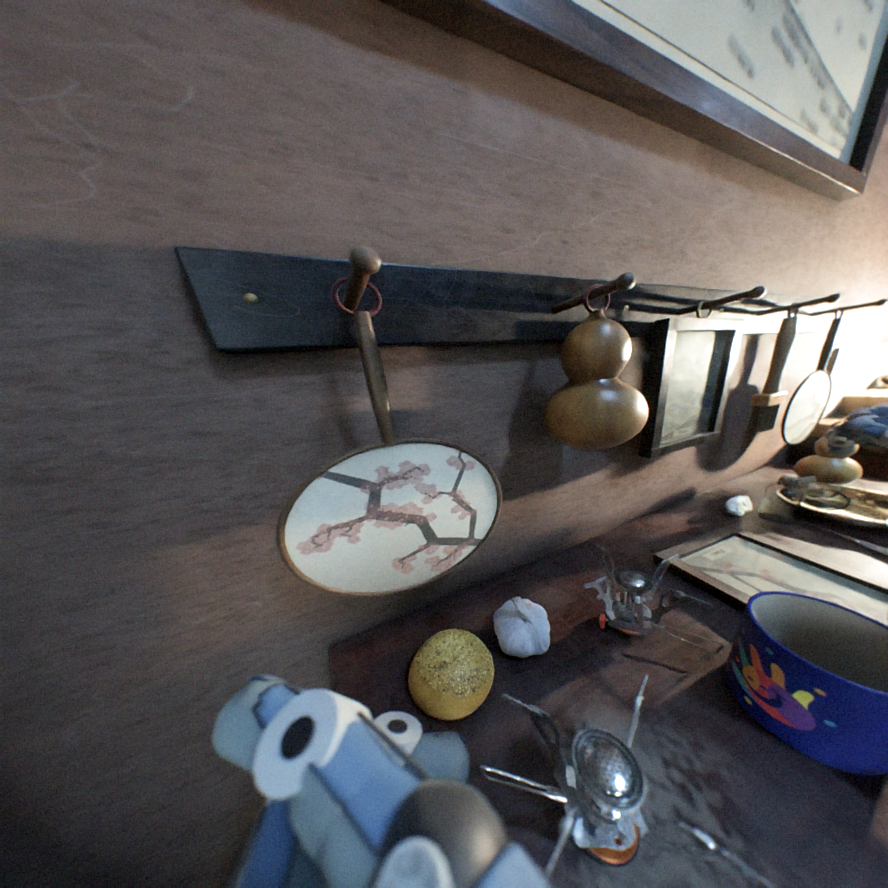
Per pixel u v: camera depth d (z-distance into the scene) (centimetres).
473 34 20.2
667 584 34.2
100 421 18.3
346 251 21.2
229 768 29.5
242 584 24.8
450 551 27.2
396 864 6.7
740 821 16.6
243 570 24.6
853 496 48.6
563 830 12.1
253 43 16.5
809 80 35.5
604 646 27.4
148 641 23.0
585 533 44.5
